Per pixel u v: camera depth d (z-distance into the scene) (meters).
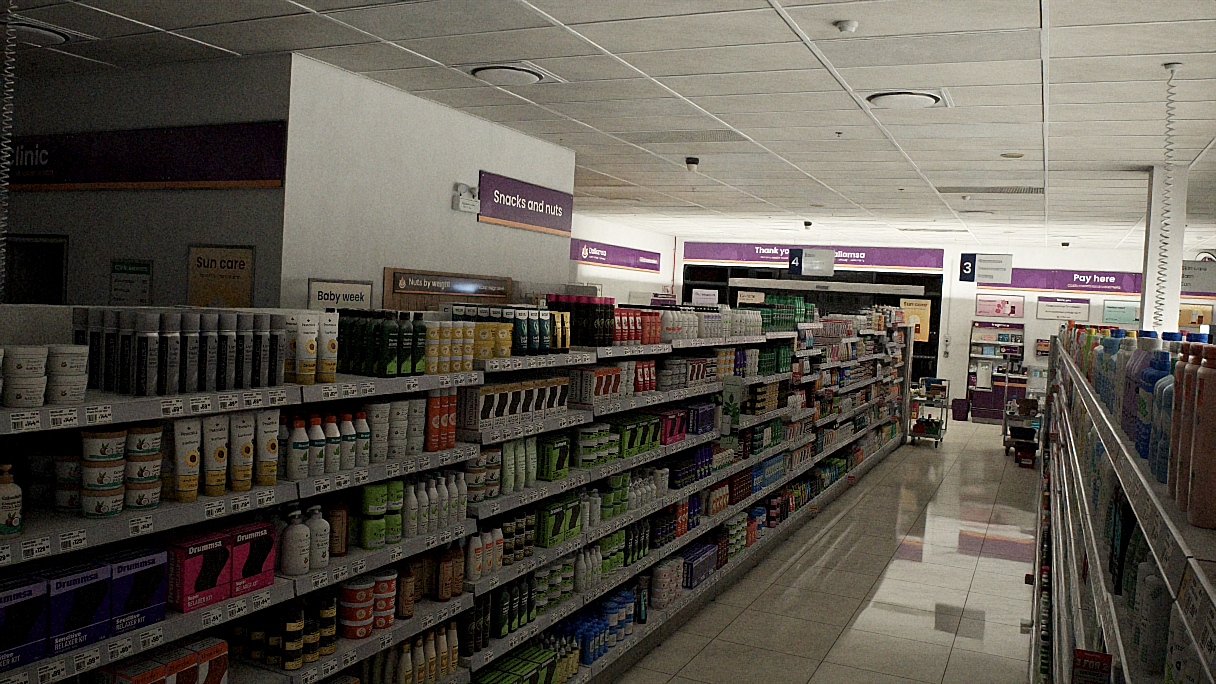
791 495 7.509
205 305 6.272
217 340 2.265
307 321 2.565
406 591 3.026
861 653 5.011
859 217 14.502
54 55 6.289
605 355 4.200
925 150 8.231
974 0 4.251
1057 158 8.223
